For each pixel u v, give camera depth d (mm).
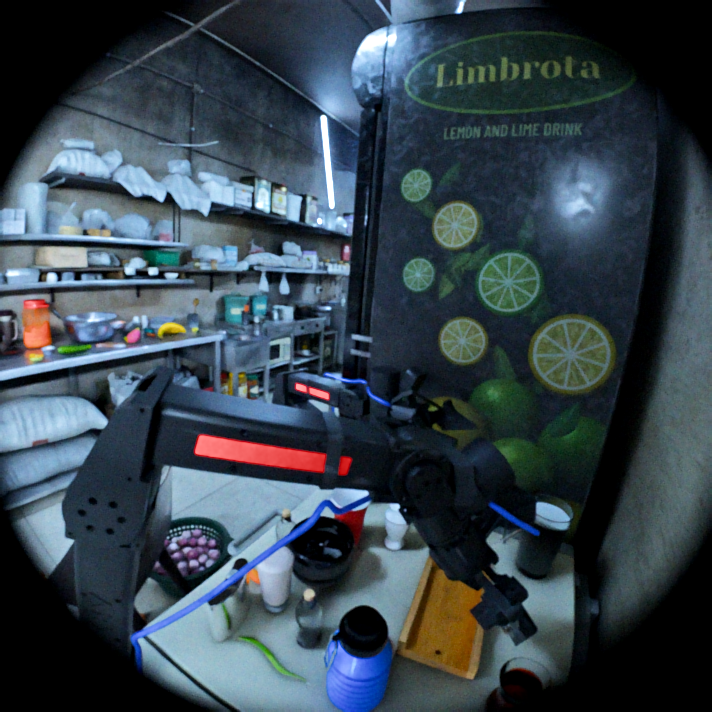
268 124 3463
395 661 450
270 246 3883
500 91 644
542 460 722
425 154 739
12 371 1444
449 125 704
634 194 568
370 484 294
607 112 562
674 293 620
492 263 711
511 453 752
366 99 781
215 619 438
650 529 509
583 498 690
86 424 1900
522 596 319
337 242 5069
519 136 645
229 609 453
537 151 635
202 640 448
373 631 421
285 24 2451
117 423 202
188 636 449
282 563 493
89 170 1897
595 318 635
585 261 628
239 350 2683
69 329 1956
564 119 601
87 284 1994
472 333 754
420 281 791
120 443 205
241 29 2503
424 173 747
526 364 710
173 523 1532
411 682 418
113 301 2484
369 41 751
